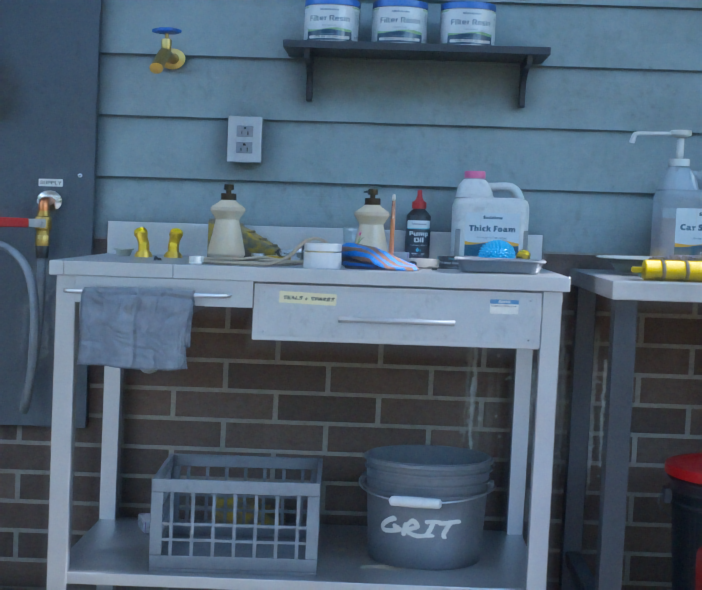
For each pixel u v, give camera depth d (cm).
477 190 291.0
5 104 301.6
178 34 302.3
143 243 286.0
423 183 302.6
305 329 253.8
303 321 253.7
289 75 302.6
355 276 251.9
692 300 242.7
